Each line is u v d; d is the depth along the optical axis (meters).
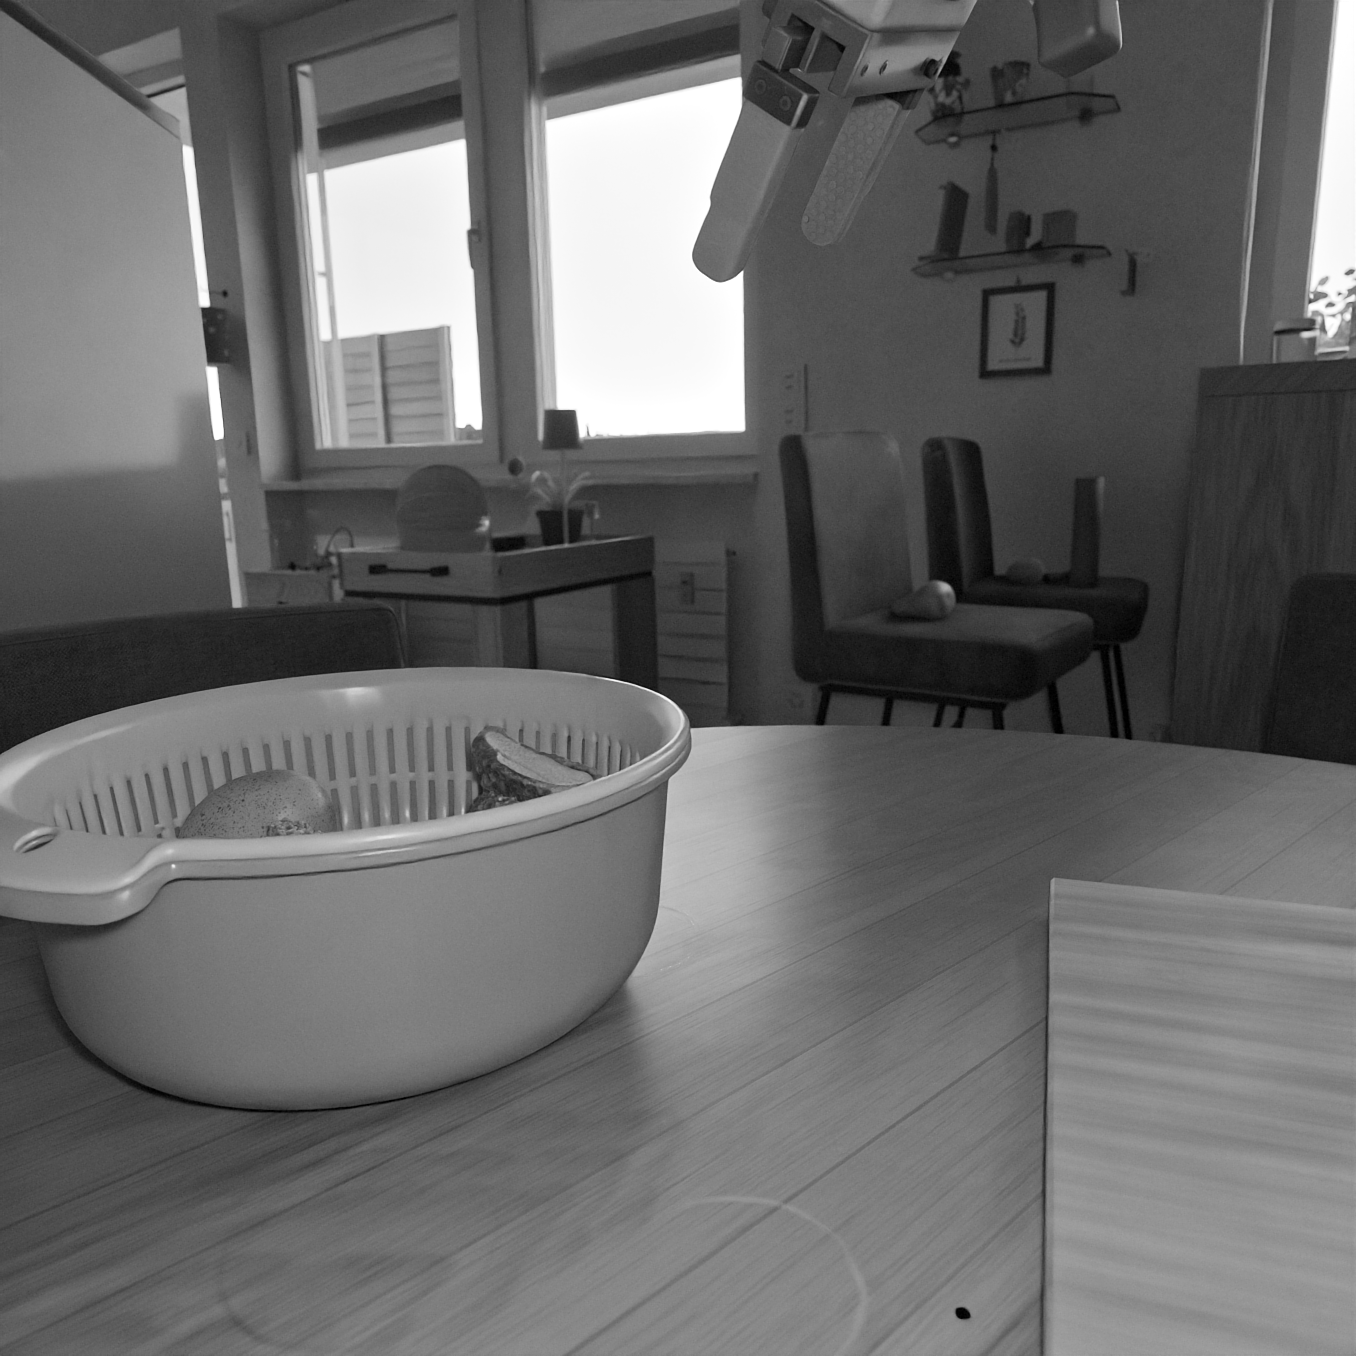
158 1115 0.327
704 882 0.503
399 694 0.504
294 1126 0.320
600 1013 0.383
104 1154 0.309
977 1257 0.261
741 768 0.694
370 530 3.925
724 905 0.476
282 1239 0.272
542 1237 0.271
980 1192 0.284
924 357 2.631
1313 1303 0.224
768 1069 0.345
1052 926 0.411
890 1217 0.276
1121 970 0.373
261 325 3.843
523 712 0.496
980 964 0.414
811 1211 0.278
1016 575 2.259
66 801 0.391
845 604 1.855
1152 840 0.546
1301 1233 0.244
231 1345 0.239
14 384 0.789
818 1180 0.290
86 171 0.902
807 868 0.518
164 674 0.748
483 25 3.277
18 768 0.360
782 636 2.972
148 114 1.019
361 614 0.849
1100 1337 0.217
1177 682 1.295
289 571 3.438
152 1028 0.300
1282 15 2.346
